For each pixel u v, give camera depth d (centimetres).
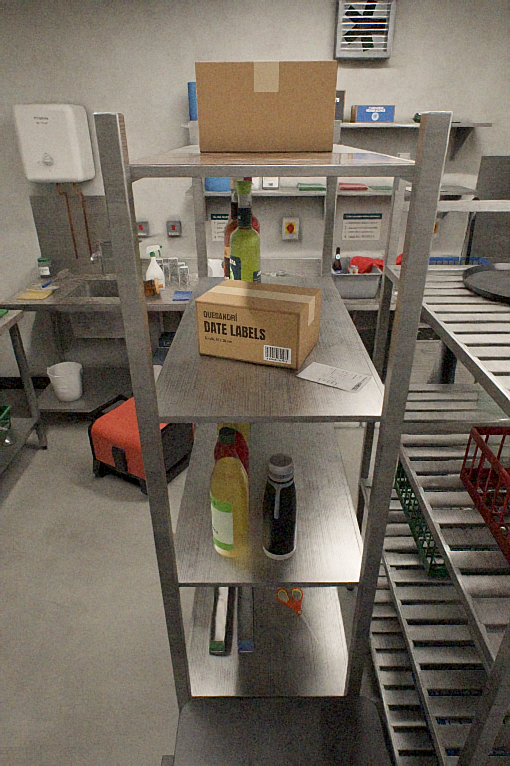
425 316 109.4
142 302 68.6
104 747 156.7
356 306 273.9
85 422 329.4
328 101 89.9
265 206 310.6
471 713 107.9
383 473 81.7
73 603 204.2
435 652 120.5
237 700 105.6
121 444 250.9
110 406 310.2
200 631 132.2
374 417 80.1
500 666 75.7
